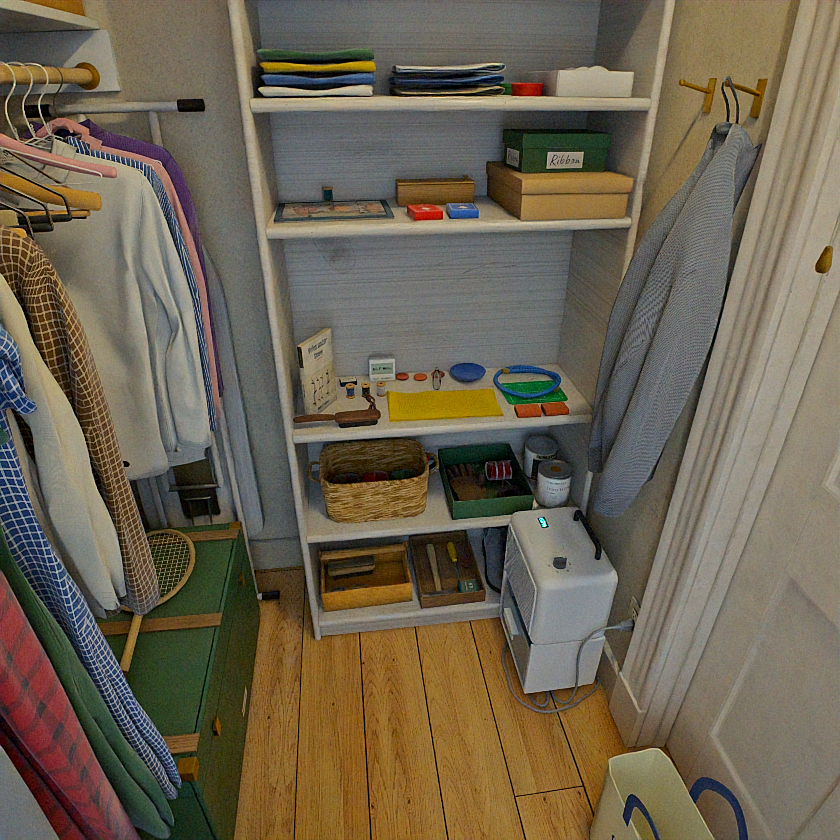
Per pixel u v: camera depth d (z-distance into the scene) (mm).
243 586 1709
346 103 1133
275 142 1453
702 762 1406
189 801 1182
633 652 1530
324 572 2043
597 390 1285
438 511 1789
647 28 1189
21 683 568
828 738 1010
